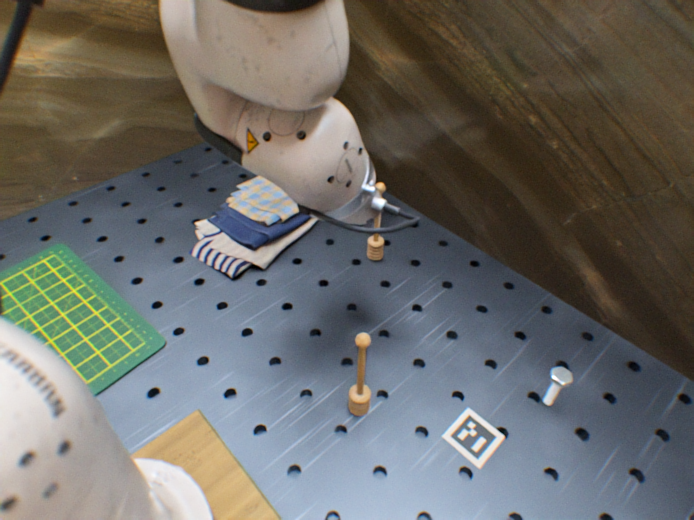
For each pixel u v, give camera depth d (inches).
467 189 23.59
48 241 24.89
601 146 17.72
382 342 20.57
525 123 19.58
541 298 22.51
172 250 24.53
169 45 12.02
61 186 27.26
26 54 22.96
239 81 11.24
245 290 22.62
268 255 23.74
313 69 10.84
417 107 23.52
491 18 18.57
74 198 27.54
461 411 18.31
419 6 20.74
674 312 18.62
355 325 21.21
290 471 17.02
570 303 22.16
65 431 6.79
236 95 14.04
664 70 15.13
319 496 16.02
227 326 21.08
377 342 20.57
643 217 17.79
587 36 16.33
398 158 26.27
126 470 9.03
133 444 17.21
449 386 19.08
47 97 24.50
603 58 16.28
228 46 10.41
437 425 17.89
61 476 6.83
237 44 10.24
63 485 6.94
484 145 21.61
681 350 19.14
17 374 6.40
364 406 17.80
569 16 16.46
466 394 18.83
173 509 12.20
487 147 21.54
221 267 23.47
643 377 19.50
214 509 15.08
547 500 16.03
